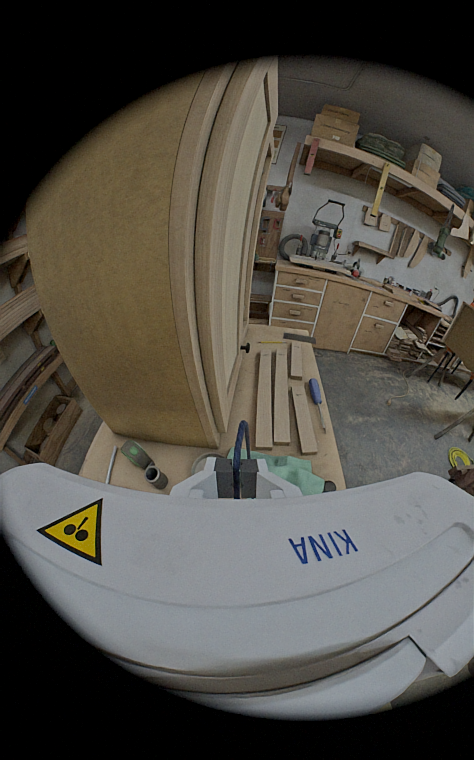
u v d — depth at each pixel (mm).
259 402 495
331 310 1872
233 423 451
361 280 1915
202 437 351
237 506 51
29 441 385
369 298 1797
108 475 246
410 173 866
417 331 2343
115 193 60
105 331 162
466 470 1016
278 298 1724
